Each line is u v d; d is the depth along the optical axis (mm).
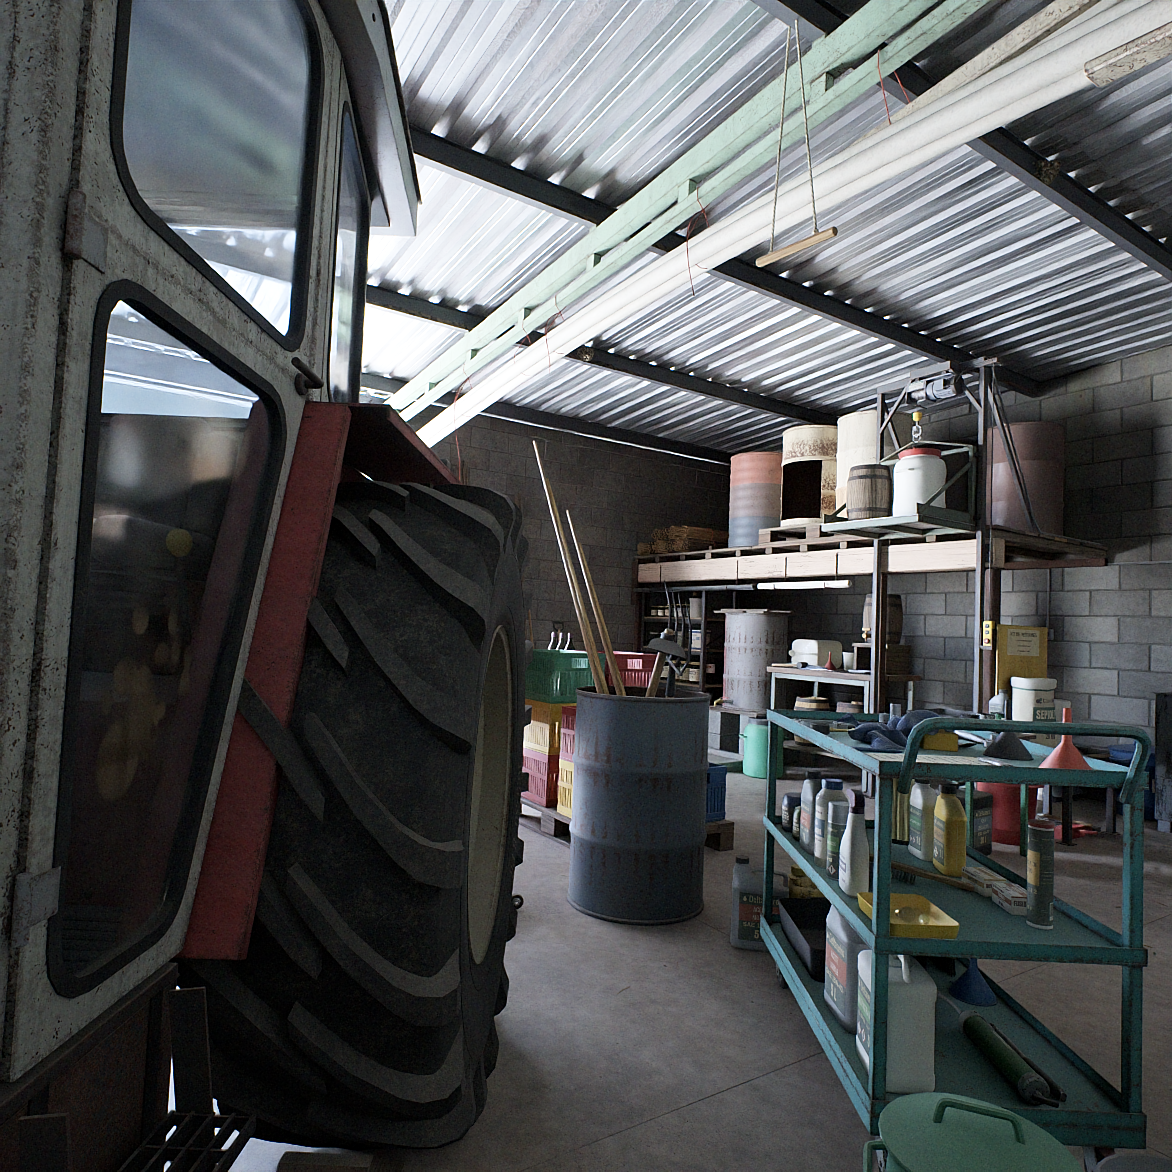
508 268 4760
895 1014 1668
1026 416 6524
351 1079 1251
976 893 2000
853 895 1919
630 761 3041
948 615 7000
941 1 2833
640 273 3630
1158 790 4995
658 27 2931
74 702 845
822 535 6280
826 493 6488
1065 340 5661
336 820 1227
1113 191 3893
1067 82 2108
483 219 4203
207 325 1098
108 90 862
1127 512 5849
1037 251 4466
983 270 4683
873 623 5707
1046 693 4811
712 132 3263
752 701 6930
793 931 2378
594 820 3095
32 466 777
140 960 998
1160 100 3316
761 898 2810
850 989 1913
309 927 1182
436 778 1262
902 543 5795
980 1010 2063
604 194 3968
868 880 1931
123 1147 1020
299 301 1434
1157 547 5672
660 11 2886
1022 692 4831
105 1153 981
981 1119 1266
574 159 3743
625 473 8300
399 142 1945
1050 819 5152
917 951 1600
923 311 5225
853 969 1911
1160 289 4905
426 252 4544
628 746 3046
